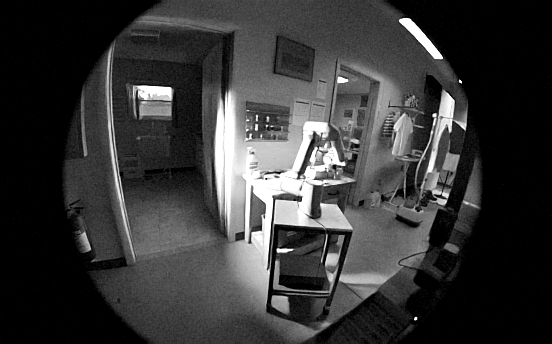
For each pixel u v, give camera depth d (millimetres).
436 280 379
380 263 1766
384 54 2389
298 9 1575
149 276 1396
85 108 1022
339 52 1971
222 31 1394
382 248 2009
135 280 1329
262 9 1420
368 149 2784
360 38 2073
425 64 3144
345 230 1012
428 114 3741
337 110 6314
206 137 2291
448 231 527
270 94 1706
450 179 4553
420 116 3522
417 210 2470
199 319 1117
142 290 1254
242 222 1970
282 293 1176
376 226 2488
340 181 1783
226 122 1652
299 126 1986
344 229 1010
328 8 1727
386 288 560
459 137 3083
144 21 1088
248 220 1875
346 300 1345
